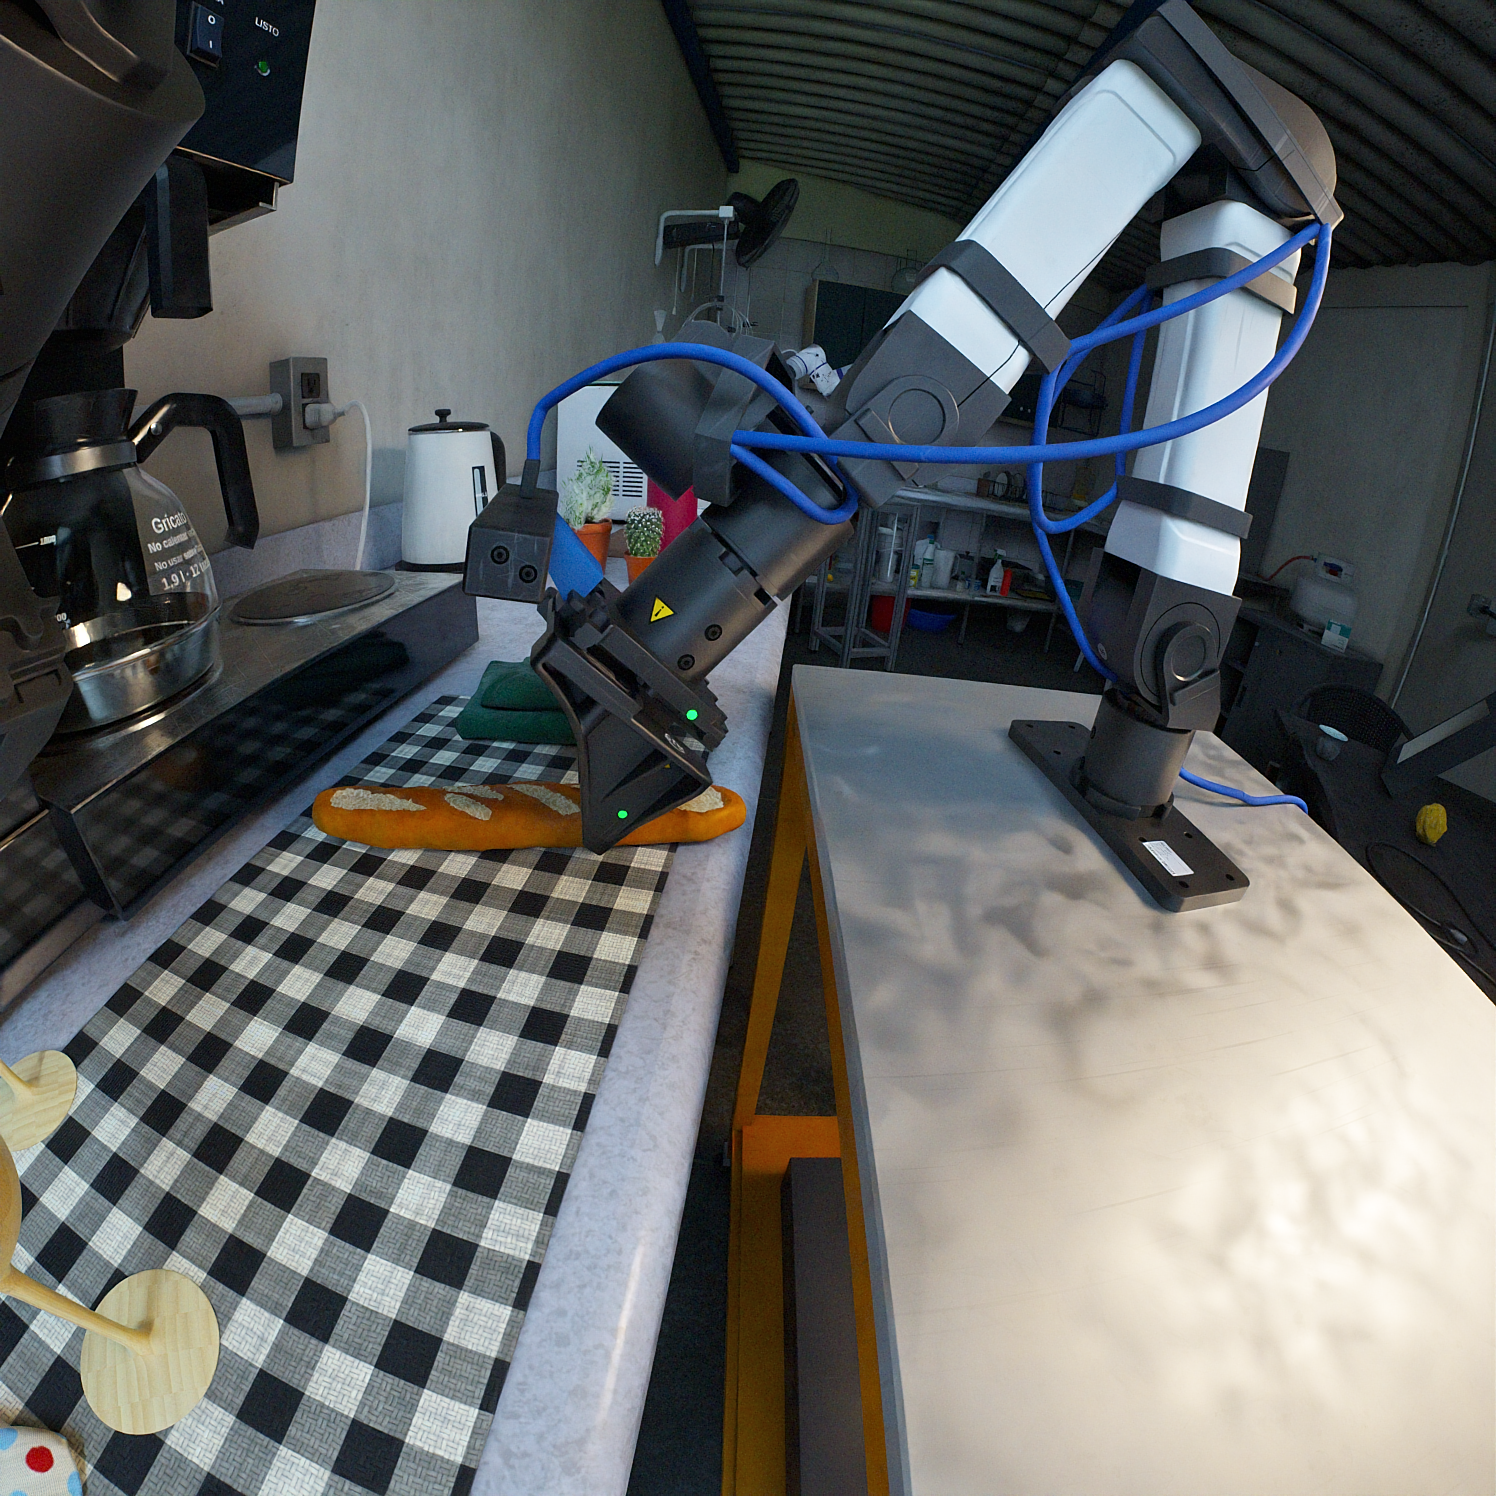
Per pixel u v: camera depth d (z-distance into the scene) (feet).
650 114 4.956
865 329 10.138
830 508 0.836
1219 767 1.342
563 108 3.308
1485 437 3.517
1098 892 0.898
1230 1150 0.472
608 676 0.830
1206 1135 0.497
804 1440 1.210
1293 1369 0.246
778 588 0.887
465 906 0.902
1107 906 0.867
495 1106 0.613
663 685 0.872
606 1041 0.719
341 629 1.300
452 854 1.009
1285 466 7.110
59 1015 0.526
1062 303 0.686
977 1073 0.607
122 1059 0.510
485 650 1.905
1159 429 0.558
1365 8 1.561
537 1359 0.374
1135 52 0.448
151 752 0.751
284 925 0.794
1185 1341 0.303
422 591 1.608
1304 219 0.531
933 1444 0.269
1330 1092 0.506
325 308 2.018
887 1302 0.387
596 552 2.730
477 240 2.959
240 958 0.717
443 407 3.155
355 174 1.844
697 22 4.802
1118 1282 0.371
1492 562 3.428
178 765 0.801
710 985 0.853
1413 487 4.899
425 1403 0.308
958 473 12.563
